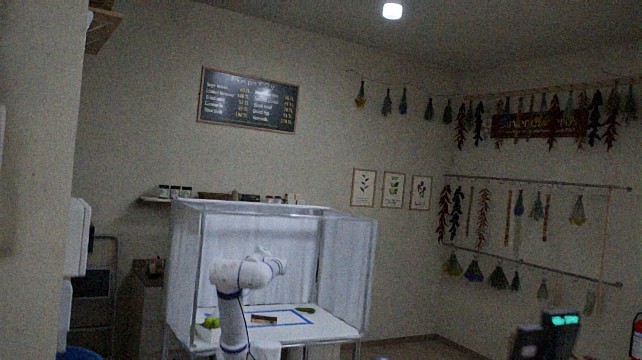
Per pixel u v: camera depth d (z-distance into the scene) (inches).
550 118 191.52
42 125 57.10
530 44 181.98
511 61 208.33
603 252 162.02
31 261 57.31
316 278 175.26
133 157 162.98
